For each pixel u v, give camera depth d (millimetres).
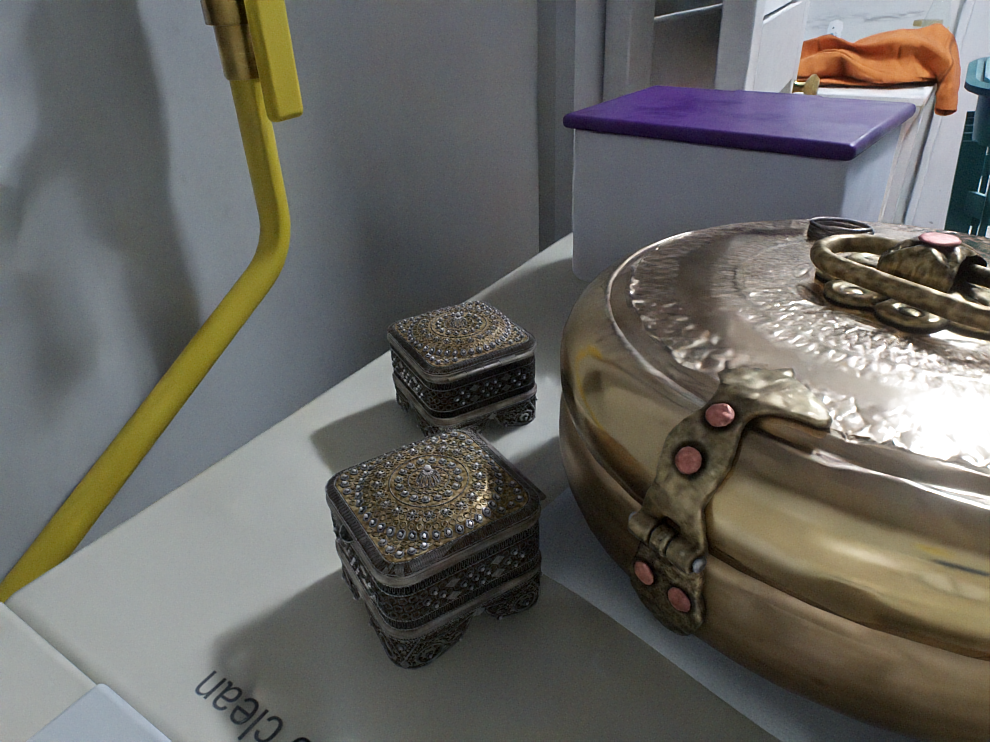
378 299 563
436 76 554
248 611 259
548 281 504
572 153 689
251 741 216
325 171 483
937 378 192
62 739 212
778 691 221
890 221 2282
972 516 157
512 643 242
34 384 359
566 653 237
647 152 423
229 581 272
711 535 185
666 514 191
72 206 353
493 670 233
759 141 376
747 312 230
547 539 282
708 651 235
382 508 231
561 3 630
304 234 482
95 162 357
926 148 2205
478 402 332
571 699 223
